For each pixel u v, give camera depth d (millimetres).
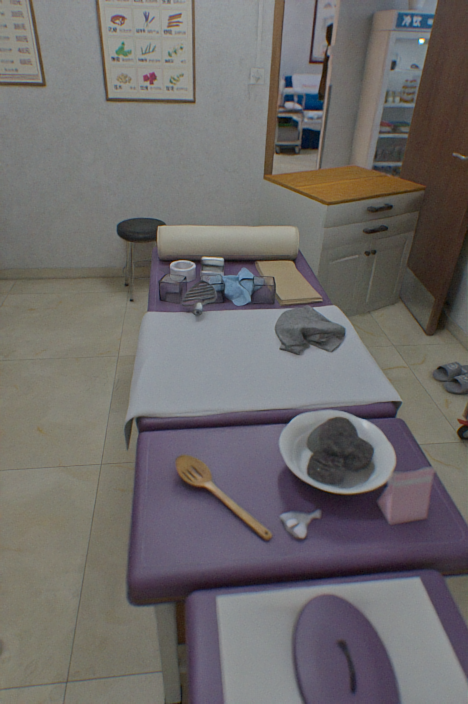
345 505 988
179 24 2650
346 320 1624
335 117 5207
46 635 1395
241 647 751
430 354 2727
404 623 790
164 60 2737
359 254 2823
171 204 3214
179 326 1569
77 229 3237
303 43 8531
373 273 2969
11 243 3239
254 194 3240
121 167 3047
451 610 811
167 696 1217
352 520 957
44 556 1605
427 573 867
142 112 2886
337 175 2982
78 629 1412
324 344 1489
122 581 1540
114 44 2668
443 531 942
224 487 1017
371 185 2801
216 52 2757
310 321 1528
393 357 2689
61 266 3370
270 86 2873
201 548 894
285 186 2761
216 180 3160
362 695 685
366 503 994
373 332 2915
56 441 2056
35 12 2561
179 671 1166
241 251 1990
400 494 932
